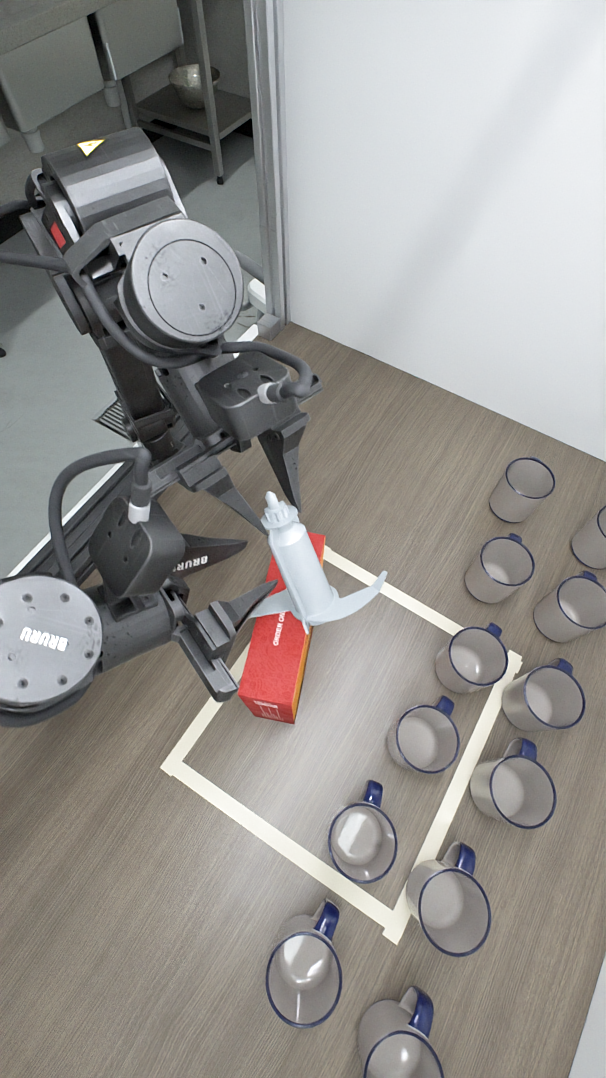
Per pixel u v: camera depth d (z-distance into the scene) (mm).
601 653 762
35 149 2103
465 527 864
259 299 1422
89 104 2491
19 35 1532
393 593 806
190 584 812
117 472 865
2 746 697
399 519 870
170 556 273
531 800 637
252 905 614
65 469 266
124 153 279
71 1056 546
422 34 587
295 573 425
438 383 1009
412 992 550
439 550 843
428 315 896
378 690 736
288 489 408
